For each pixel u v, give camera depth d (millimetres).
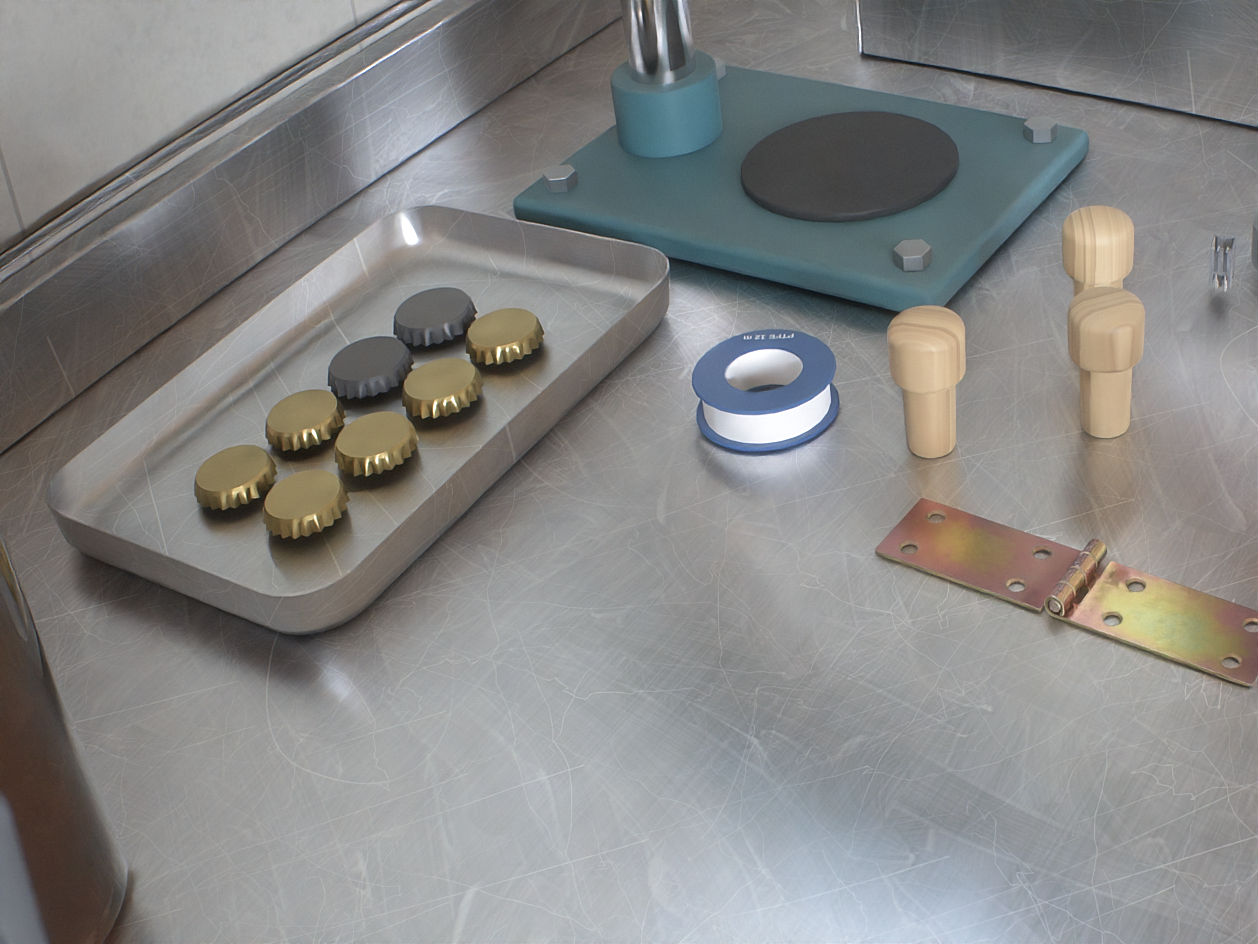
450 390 631
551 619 544
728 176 737
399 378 651
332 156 767
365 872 469
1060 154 731
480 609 550
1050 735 489
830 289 674
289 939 452
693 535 571
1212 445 587
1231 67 756
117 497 615
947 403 582
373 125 785
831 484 586
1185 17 755
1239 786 468
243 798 494
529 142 813
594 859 467
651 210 719
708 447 608
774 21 902
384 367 647
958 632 525
